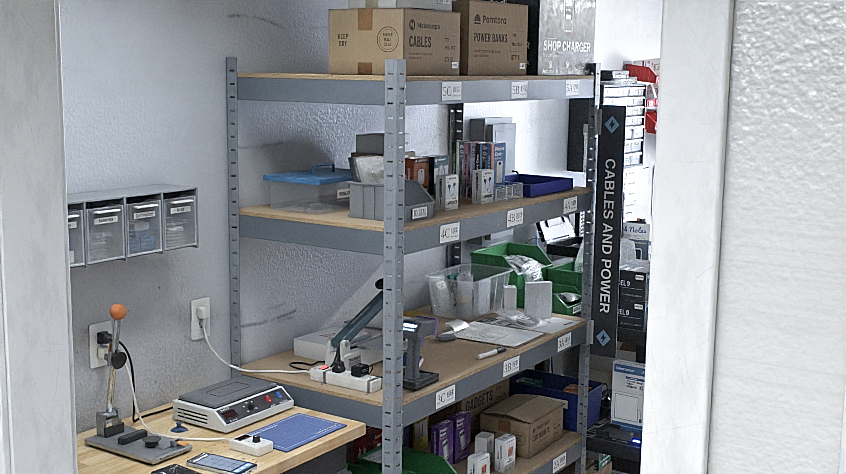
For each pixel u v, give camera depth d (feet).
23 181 5.839
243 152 10.460
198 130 9.932
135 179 9.363
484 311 12.998
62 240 6.091
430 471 11.116
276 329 11.131
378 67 9.473
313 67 11.212
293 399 10.184
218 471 8.249
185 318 10.030
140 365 9.623
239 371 10.530
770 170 3.438
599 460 14.150
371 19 9.447
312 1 11.095
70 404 6.251
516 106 14.924
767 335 3.510
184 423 9.379
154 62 9.412
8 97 5.711
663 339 3.659
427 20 9.596
